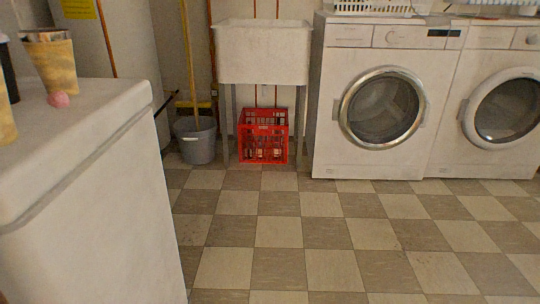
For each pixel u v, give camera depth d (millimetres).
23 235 378
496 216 1640
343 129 1695
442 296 1201
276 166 2063
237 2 2046
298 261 1343
